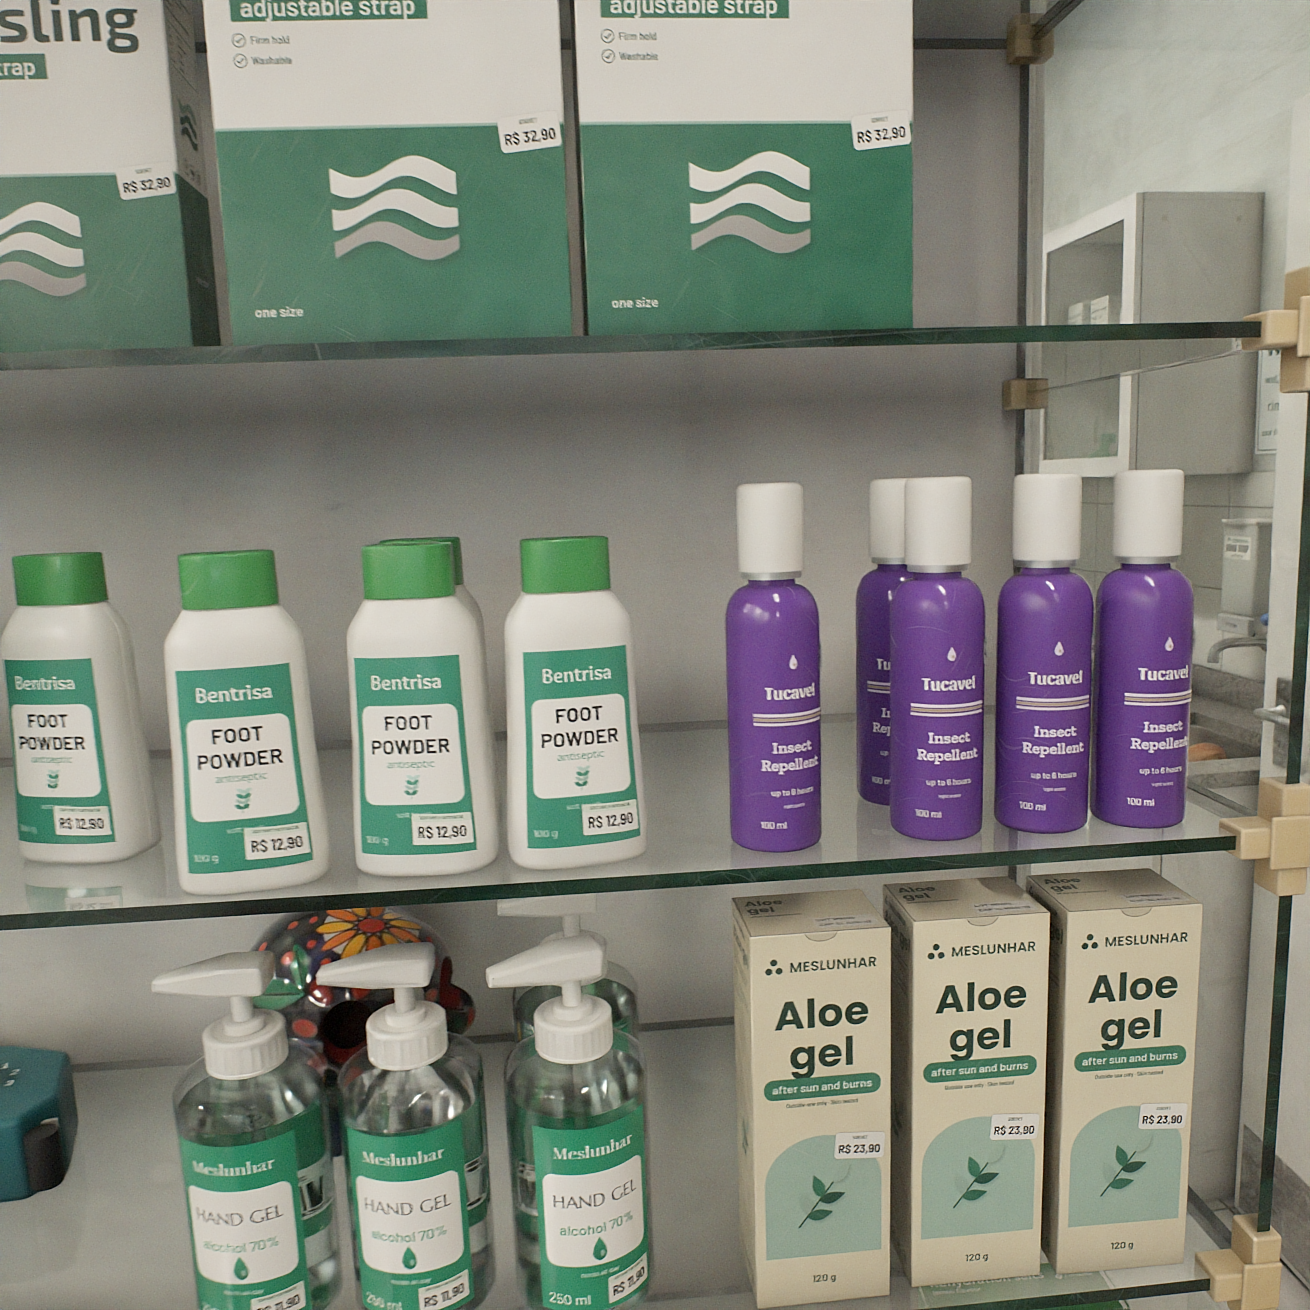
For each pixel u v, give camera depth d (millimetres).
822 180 391
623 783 429
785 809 433
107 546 640
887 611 478
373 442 644
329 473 644
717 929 709
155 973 681
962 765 438
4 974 673
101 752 446
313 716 665
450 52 373
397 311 385
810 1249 460
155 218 420
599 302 390
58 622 440
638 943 706
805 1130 451
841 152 390
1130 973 454
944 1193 465
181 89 428
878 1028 447
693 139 385
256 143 374
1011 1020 455
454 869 424
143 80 412
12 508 632
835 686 691
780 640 422
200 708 401
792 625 422
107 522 637
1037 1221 471
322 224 379
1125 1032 459
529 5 373
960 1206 467
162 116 415
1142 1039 460
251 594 404
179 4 429
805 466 668
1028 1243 472
